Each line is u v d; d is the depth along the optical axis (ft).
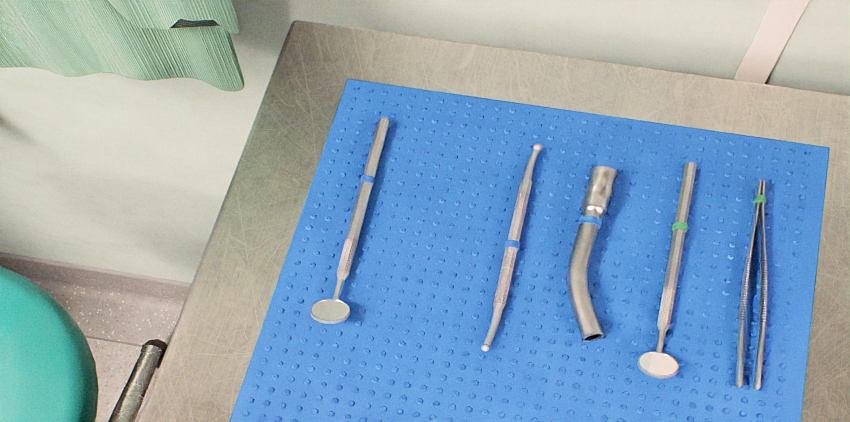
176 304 5.096
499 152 2.047
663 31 2.288
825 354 1.871
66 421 2.816
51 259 4.821
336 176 2.034
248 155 2.068
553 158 2.044
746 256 1.947
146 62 2.376
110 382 4.953
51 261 4.836
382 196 2.014
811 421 1.818
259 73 2.796
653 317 1.896
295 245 1.971
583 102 2.109
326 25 2.204
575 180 2.022
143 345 4.875
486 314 1.905
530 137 2.066
